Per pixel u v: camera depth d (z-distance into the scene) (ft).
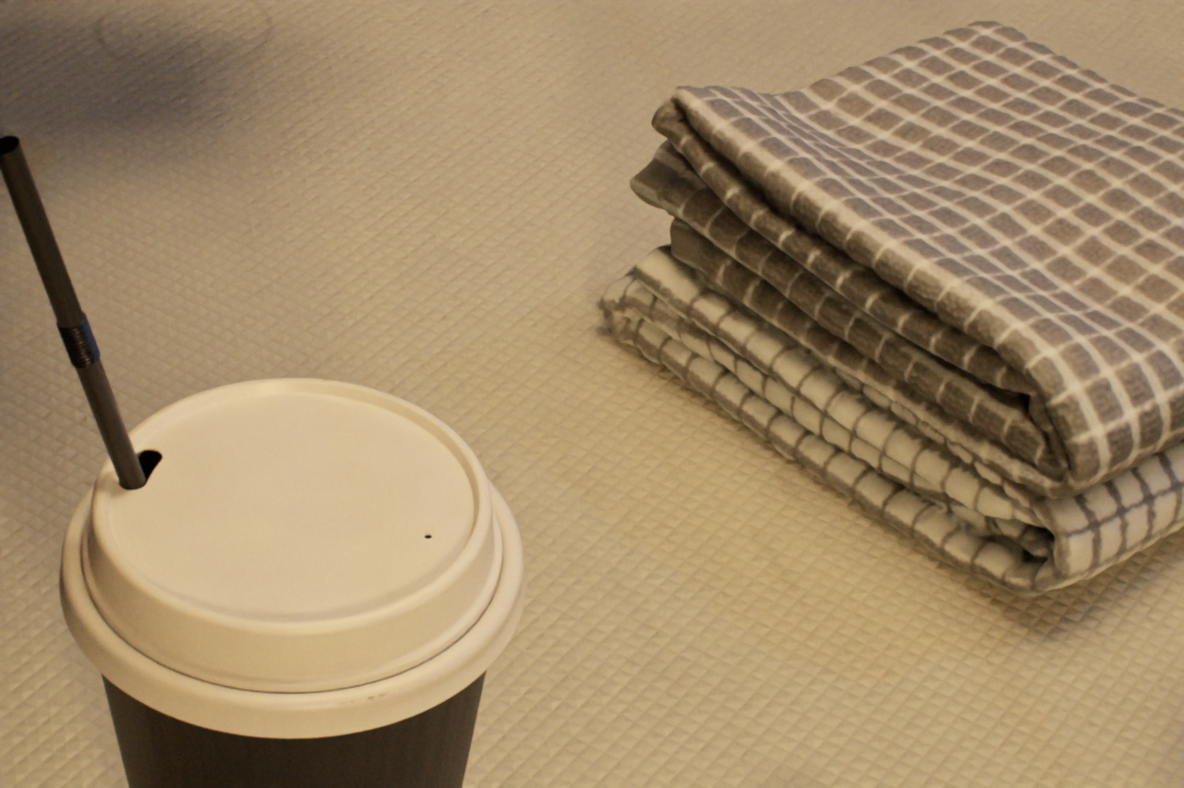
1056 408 2.228
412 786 1.807
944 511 2.405
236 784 1.761
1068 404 2.228
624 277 2.616
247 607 1.706
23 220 1.628
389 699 1.708
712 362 2.556
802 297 2.420
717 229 2.484
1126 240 2.413
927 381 2.331
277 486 1.801
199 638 1.695
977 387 2.310
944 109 2.609
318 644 1.690
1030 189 2.472
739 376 2.519
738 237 2.473
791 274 2.432
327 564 1.743
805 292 2.417
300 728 1.700
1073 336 2.268
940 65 2.682
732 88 2.565
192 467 1.811
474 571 1.755
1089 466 2.226
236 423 1.850
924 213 2.420
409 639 1.720
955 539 2.384
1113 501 2.312
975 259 2.354
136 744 1.799
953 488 2.348
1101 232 2.421
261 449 1.830
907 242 2.347
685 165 2.547
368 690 1.704
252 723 1.698
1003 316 2.273
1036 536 2.339
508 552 1.815
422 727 1.770
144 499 1.782
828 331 2.425
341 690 1.702
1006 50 2.714
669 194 2.526
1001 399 2.296
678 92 2.504
